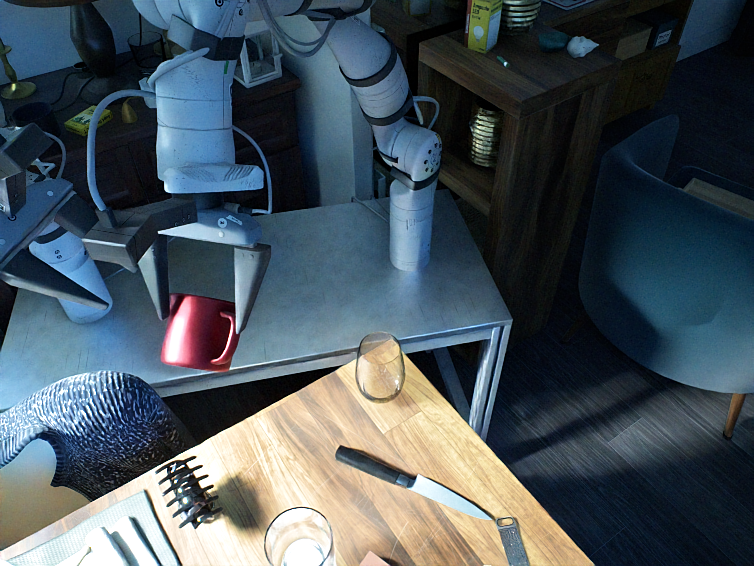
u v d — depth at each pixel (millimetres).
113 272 1360
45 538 834
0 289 1484
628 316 1652
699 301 1449
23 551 822
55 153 1355
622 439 1775
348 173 1678
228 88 575
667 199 1374
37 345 1216
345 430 946
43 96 1536
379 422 955
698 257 1373
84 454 926
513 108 1302
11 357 1195
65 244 1120
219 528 841
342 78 1482
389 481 875
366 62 918
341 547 821
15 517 952
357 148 1602
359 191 1703
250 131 1621
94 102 1490
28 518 967
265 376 1210
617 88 2751
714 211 1314
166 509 861
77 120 1414
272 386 1921
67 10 1590
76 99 1499
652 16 2774
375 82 939
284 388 1915
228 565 806
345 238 1430
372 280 1332
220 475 896
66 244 1122
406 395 990
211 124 568
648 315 1588
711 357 1555
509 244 1596
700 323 1492
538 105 1313
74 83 1583
